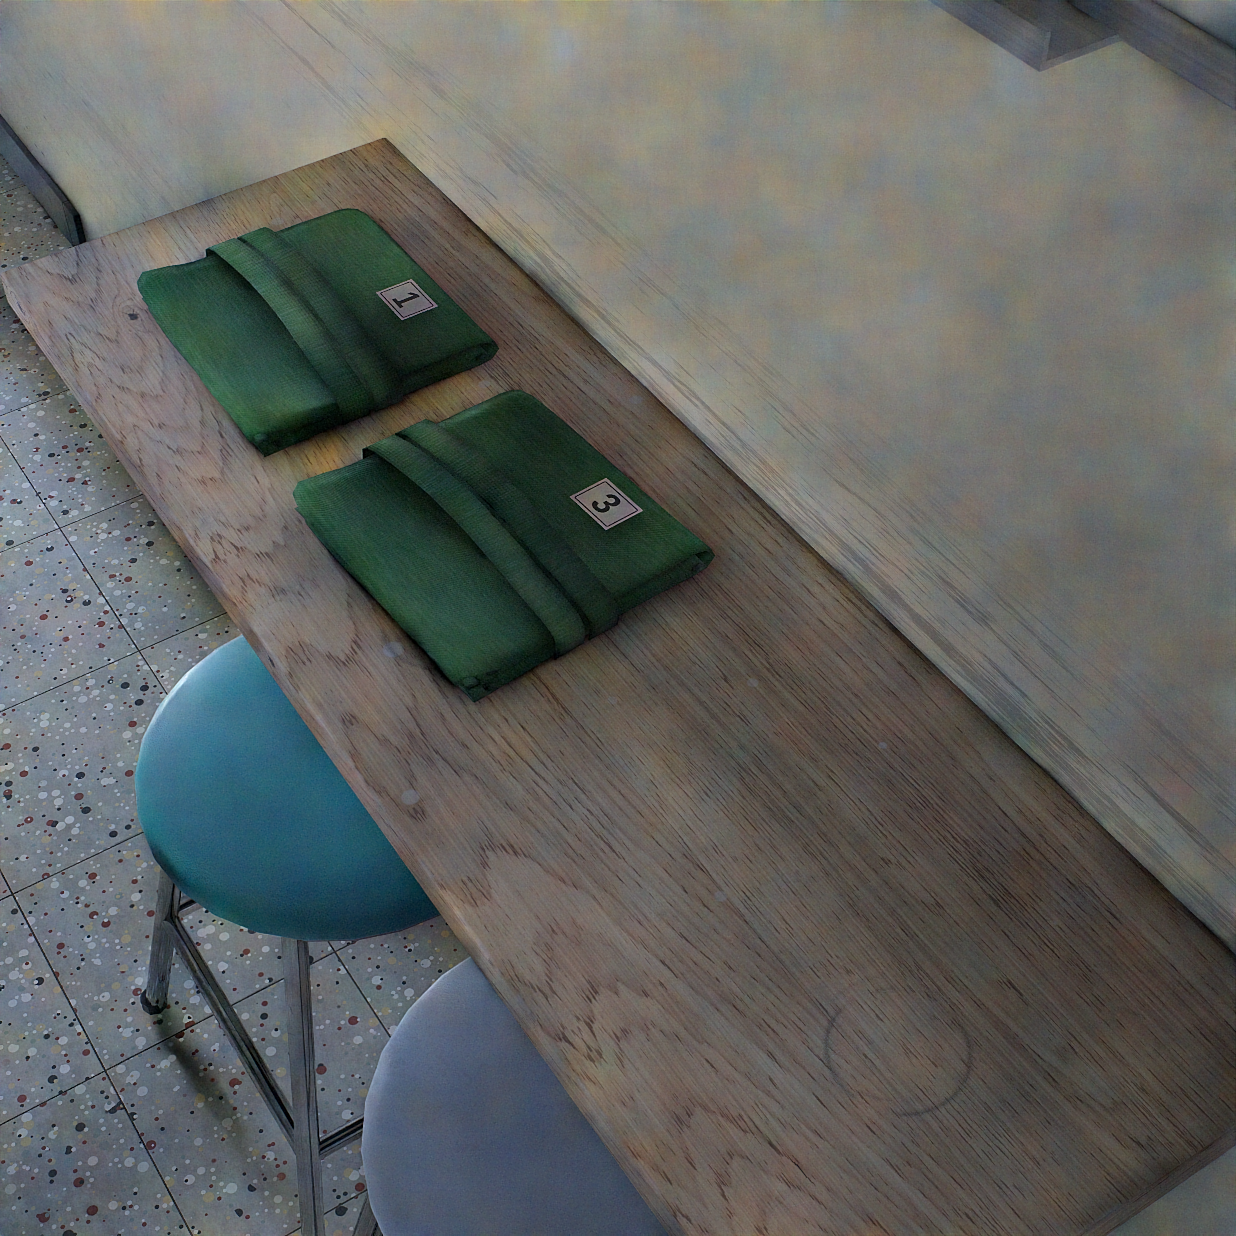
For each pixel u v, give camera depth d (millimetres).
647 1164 961
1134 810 1073
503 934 1058
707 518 1286
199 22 1921
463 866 1091
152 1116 1831
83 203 2688
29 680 2222
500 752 1148
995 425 1037
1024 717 1132
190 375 1399
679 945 1052
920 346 1068
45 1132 1820
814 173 1088
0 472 2472
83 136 2529
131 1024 1902
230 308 1430
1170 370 899
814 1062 1000
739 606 1229
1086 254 916
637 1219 1261
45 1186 1782
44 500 2435
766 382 1233
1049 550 1042
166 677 2222
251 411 1340
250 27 1797
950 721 1160
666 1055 1004
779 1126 975
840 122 1046
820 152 1074
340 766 1167
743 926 1059
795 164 1101
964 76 940
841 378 1153
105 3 2184
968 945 1049
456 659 1176
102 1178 1787
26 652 2253
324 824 1491
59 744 2154
